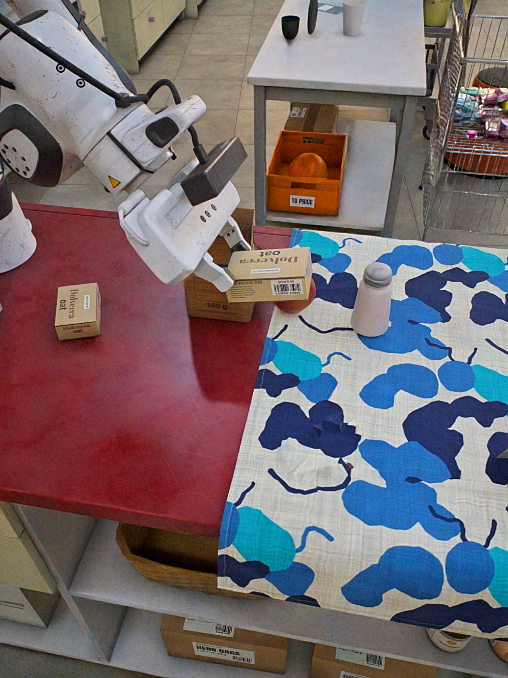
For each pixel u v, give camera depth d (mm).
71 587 1032
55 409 792
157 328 902
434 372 831
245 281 640
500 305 929
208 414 784
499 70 2887
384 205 2508
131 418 780
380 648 957
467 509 681
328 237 1057
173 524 688
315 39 2254
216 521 675
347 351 862
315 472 711
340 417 772
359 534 657
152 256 565
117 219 1114
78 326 870
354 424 761
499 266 996
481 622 649
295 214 2466
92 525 1105
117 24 3798
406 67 2047
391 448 741
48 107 564
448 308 925
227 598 1016
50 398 806
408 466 723
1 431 768
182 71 4023
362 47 2189
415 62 2079
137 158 575
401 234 2648
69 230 1089
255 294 649
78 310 884
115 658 1312
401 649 956
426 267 999
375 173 2697
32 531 876
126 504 691
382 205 2508
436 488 701
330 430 762
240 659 1254
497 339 876
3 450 747
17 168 645
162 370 840
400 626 981
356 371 834
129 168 581
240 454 737
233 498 690
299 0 2607
